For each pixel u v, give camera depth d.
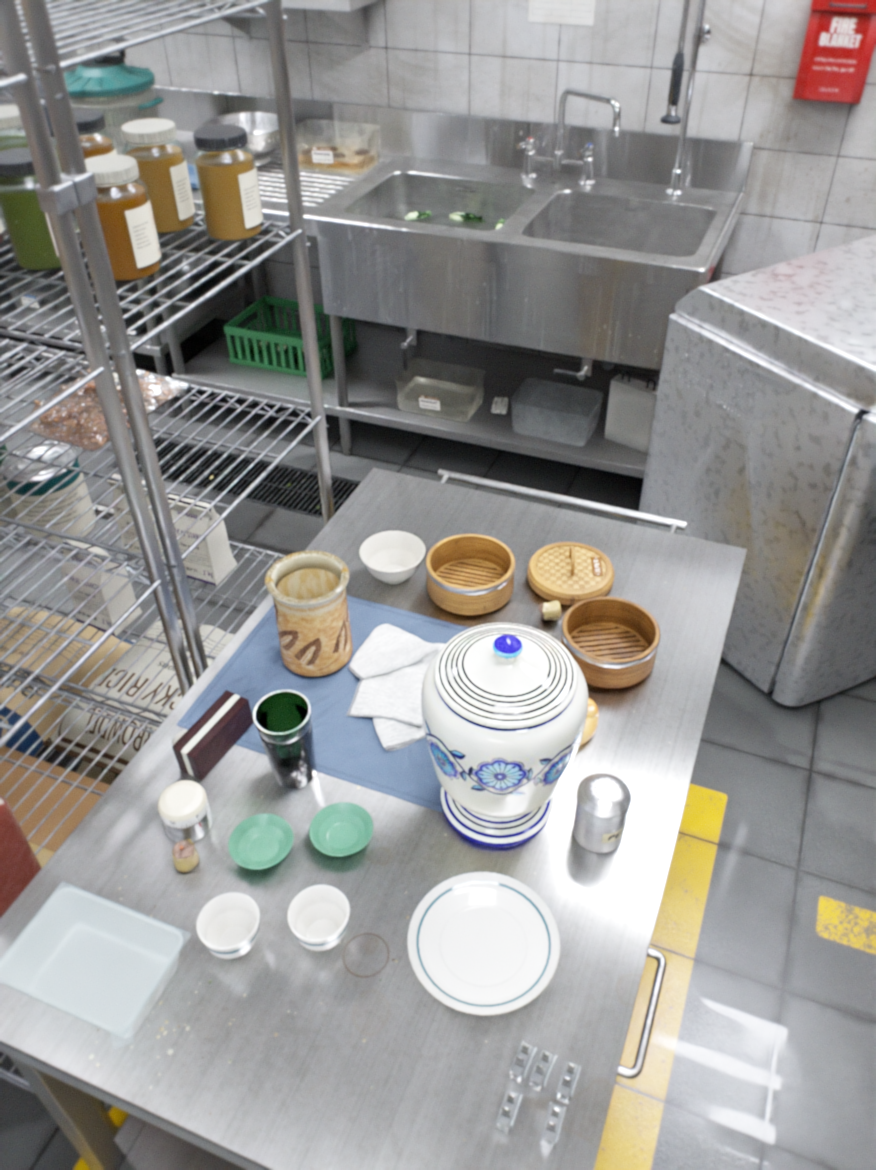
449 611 1.567
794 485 2.114
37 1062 1.030
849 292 2.129
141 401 1.220
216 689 1.434
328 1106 0.977
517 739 1.050
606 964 1.093
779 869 2.094
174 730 1.373
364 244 2.852
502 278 2.750
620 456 3.034
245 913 1.122
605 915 1.140
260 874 1.188
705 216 2.897
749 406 2.146
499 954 1.099
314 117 3.348
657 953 1.210
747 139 2.893
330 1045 1.025
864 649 2.369
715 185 2.986
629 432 3.044
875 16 2.532
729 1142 1.672
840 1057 1.782
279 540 3.036
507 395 3.348
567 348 2.809
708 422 2.279
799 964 1.924
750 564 2.329
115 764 1.905
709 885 2.065
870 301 2.090
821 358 1.947
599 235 3.055
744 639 2.449
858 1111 1.709
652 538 1.715
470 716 1.054
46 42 0.946
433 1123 0.964
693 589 1.605
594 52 2.905
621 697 1.415
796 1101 1.723
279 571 1.404
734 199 2.927
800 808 2.219
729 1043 1.804
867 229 2.921
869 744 2.366
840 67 2.631
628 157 3.033
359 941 1.117
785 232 3.016
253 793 1.285
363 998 1.064
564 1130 0.957
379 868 1.193
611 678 1.406
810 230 2.984
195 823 1.205
